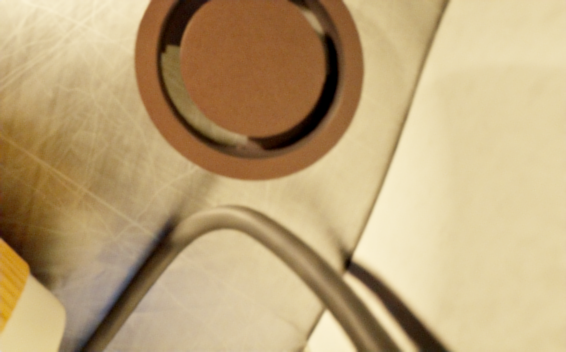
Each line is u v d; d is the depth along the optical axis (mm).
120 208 146
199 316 150
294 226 132
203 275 145
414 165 100
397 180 108
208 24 110
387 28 105
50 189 151
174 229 136
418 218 92
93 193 148
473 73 81
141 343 160
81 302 161
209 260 143
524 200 61
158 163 139
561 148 58
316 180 125
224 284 144
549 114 62
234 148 127
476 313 64
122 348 163
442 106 90
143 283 144
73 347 168
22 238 160
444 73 92
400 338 85
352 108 105
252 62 110
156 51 117
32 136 147
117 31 130
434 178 89
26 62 140
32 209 155
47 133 146
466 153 78
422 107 100
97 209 149
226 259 141
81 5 130
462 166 79
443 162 86
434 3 98
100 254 153
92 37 132
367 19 106
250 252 138
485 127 74
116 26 129
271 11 104
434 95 95
